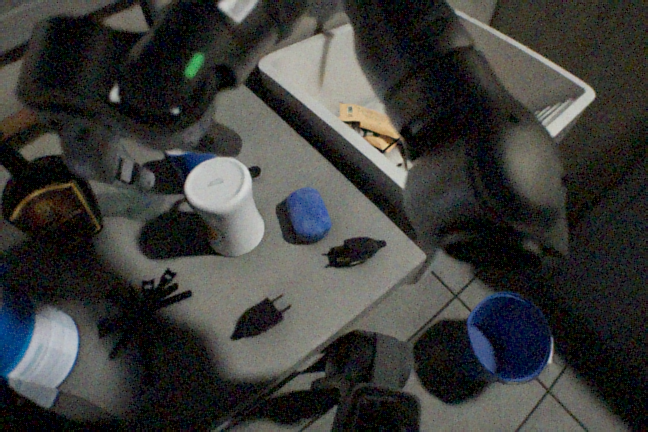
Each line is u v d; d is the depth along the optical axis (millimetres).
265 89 730
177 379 407
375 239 518
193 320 450
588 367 1132
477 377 1052
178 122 153
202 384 405
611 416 1031
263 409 1087
